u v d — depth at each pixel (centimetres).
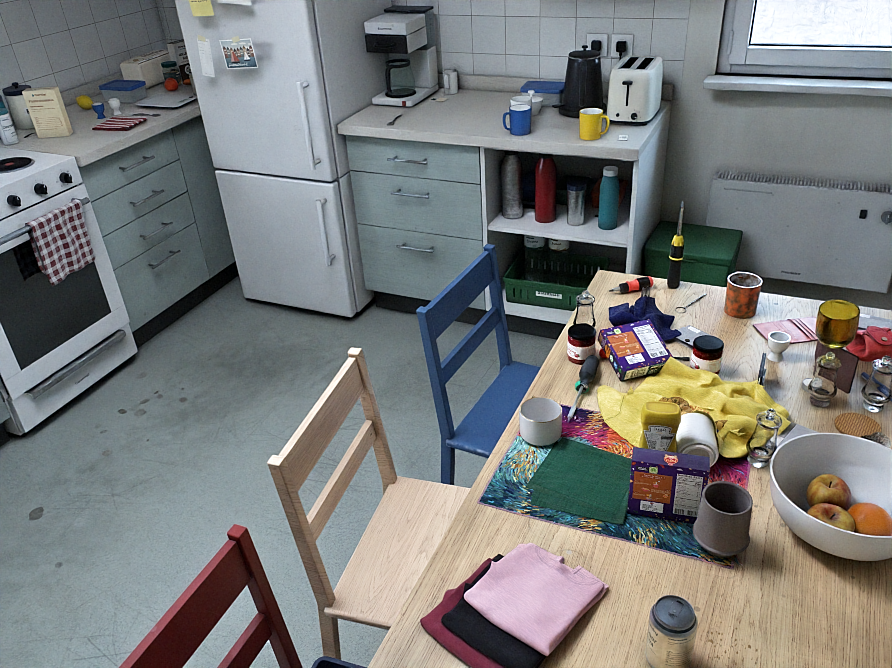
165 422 297.3
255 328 353.0
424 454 272.7
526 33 319.0
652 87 278.5
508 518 143.0
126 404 308.8
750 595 126.1
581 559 134.0
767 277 320.2
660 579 129.6
